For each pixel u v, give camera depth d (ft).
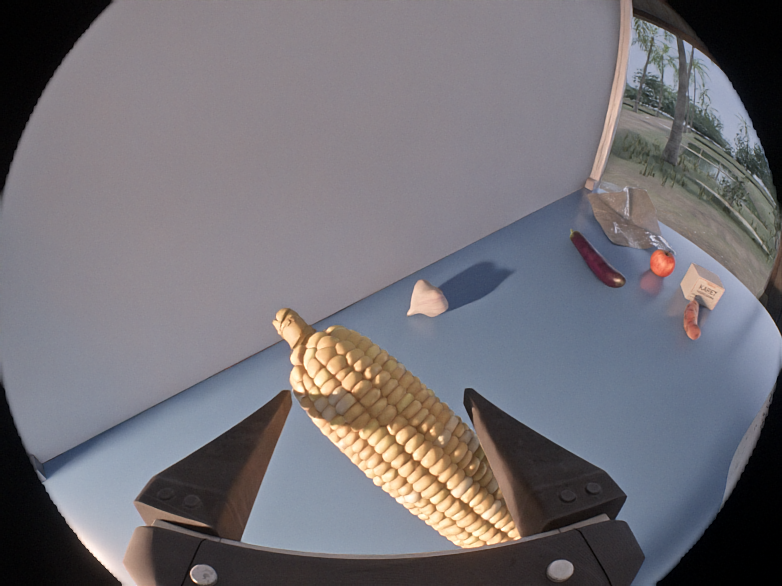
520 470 0.258
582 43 1.888
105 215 0.776
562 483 0.227
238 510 0.226
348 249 1.610
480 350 1.630
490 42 1.382
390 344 1.652
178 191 0.926
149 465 1.041
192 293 1.162
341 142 1.245
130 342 1.051
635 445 1.159
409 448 0.373
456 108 1.526
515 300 1.920
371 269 1.806
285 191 1.211
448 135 1.604
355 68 1.079
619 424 1.258
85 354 0.909
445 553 0.183
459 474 0.361
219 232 1.115
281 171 1.151
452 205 1.965
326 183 1.314
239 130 0.955
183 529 0.176
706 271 1.870
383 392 0.403
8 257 0.490
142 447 1.097
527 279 2.078
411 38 1.128
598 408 1.339
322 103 1.091
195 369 1.354
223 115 0.887
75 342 0.857
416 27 1.104
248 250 1.243
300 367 0.437
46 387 0.780
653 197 11.659
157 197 0.883
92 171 0.673
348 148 1.283
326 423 0.416
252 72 0.860
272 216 1.234
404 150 1.480
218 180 1.006
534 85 1.816
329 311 1.769
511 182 2.284
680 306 1.901
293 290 1.519
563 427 1.281
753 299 1.993
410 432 0.380
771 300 4.529
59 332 0.785
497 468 0.304
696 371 1.436
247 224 1.179
